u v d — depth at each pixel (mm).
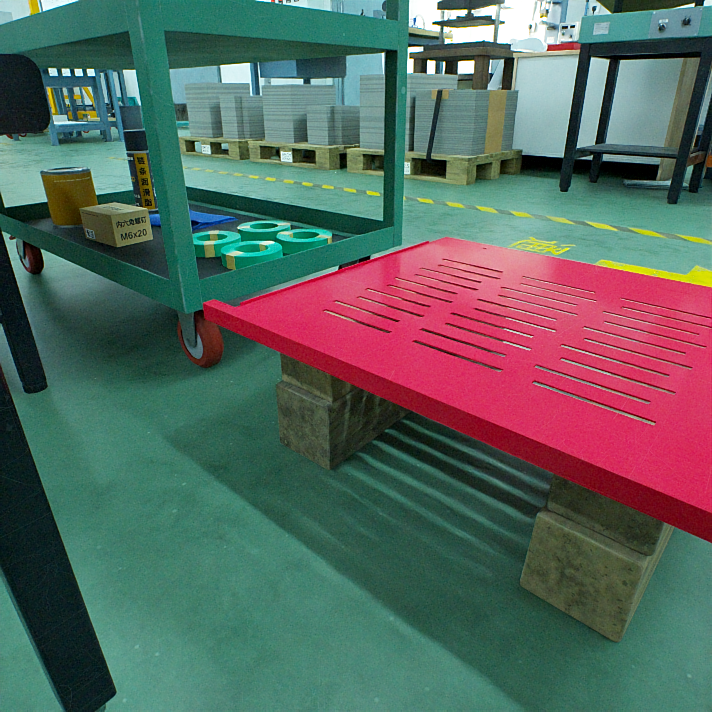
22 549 247
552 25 4756
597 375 467
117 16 603
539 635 431
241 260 899
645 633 431
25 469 237
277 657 416
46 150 4671
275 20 701
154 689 393
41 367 790
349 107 3190
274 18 699
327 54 962
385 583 480
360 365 449
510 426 365
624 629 416
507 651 419
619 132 2687
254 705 383
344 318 595
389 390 430
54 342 960
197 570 494
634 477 315
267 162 3521
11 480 234
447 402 394
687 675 399
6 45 845
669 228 1743
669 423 398
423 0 5728
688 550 510
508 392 442
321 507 569
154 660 414
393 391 427
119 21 604
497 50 3071
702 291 664
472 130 2552
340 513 561
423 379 463
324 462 623
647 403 427
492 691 390
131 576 488
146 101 619
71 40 695
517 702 383
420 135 2751
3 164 3687
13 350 760
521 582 471
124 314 1081
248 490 595
